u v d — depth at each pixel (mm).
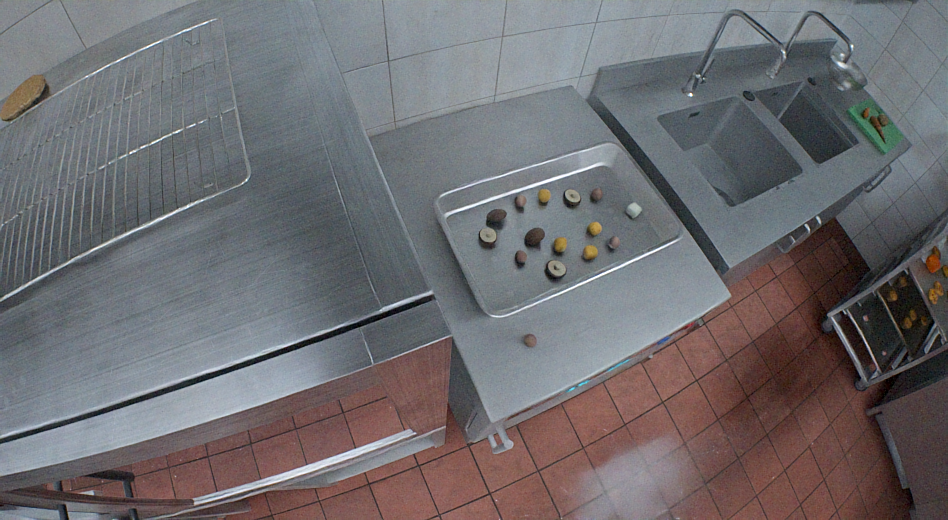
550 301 903
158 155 439
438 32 942
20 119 491
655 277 938
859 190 1621
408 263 378
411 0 842
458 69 1064
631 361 1095
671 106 1324
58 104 501
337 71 512
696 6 1157
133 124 468
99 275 358
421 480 1486
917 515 1116
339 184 420
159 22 603
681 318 887
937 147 1258
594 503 1445
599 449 1553
